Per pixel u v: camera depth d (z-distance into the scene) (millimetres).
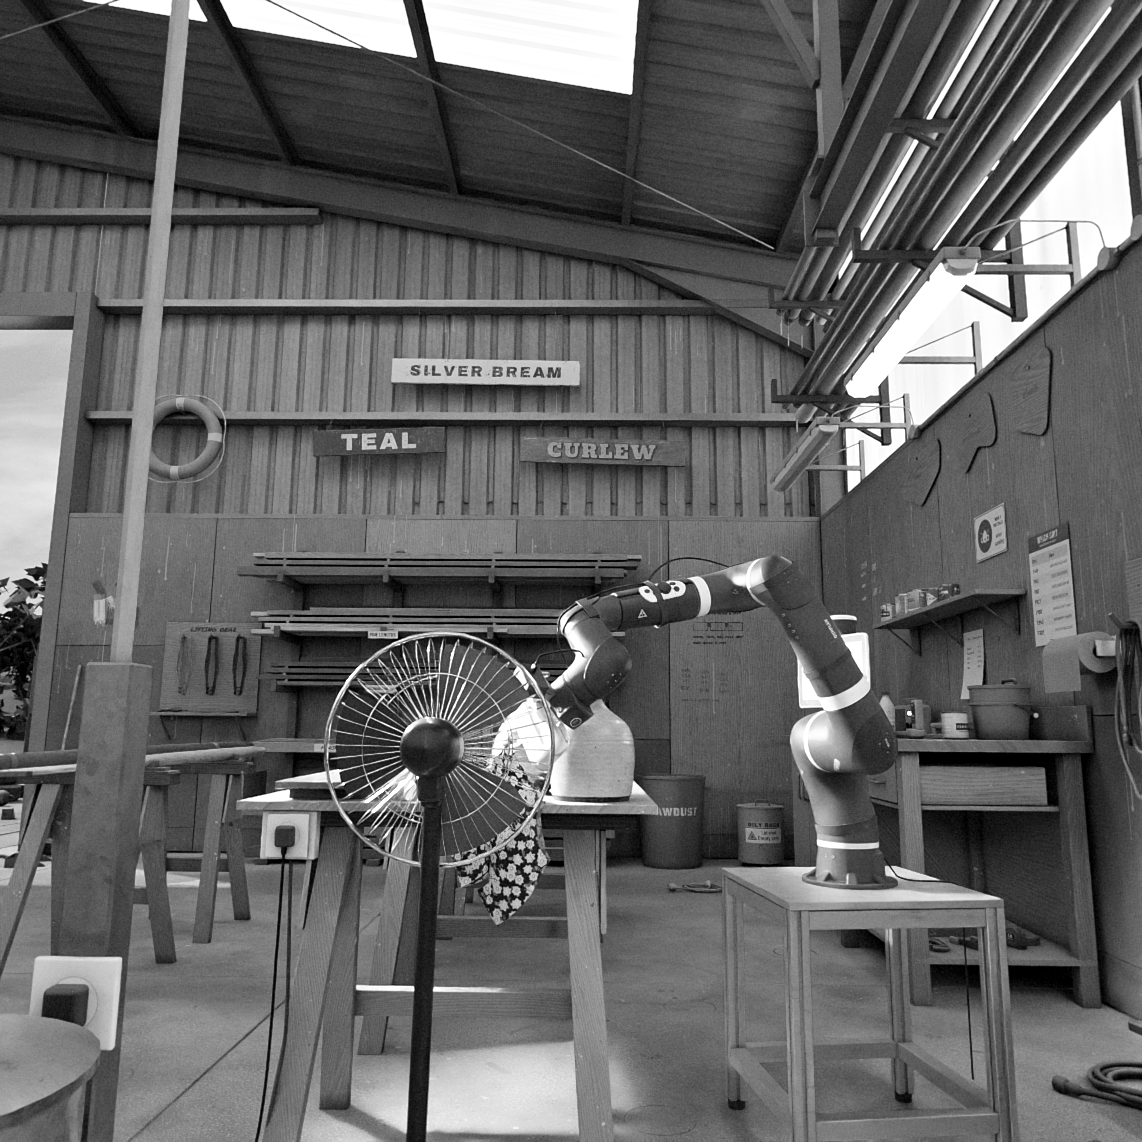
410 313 7385
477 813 1657
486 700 1685
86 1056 681
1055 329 3428
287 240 7570
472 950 3750
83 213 7447
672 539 6833
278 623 6529
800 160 6323
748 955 3710
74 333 7185
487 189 7486
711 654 6684
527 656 6704
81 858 930
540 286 7454
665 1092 2304
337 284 7466
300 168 7429
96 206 7619
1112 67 2790
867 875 2060
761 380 7299
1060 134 3103
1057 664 3060
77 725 6673
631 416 7081
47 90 7344
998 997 1887
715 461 7183
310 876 1988
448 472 7183
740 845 6120
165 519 6922
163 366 7375
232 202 7606
